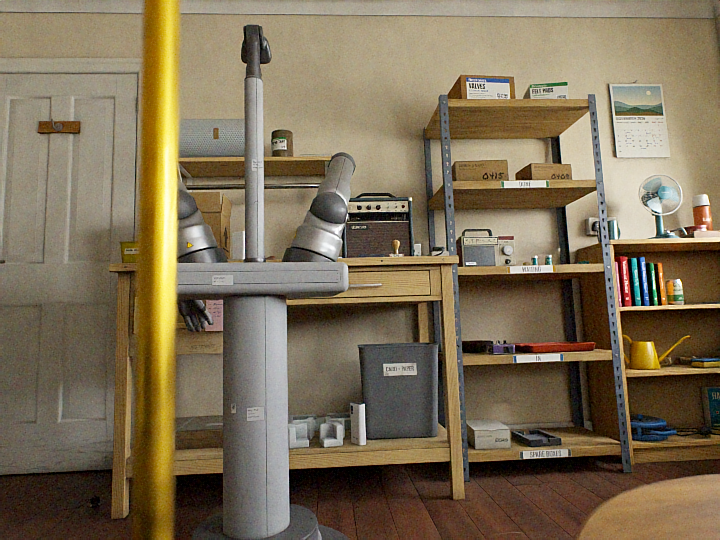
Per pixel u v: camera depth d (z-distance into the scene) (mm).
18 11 2458
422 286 1821
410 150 2500
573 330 2405
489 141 2532
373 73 2540
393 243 1846
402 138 2505
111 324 2304
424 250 2440
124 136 2419
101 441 2237
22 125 2399
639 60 2643
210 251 1251
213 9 2521
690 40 2677
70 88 2433
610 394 2206
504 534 1443
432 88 2549
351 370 2345
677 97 2629
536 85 2196
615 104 2586
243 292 1180
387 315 2388
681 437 2177
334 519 1594
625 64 2635
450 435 1758
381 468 2136
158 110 243
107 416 2252
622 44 2648
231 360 1211
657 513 303
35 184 2367
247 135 1302
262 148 1314
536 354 2008
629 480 1880
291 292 1207
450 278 1830
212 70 2488
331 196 1354
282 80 2505
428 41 2581
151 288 232
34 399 2252
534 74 2595
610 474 1958
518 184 2092
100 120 2426
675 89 2634
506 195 2209
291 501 1770
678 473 1942
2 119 2392
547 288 2454
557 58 2614
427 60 2567
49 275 2315
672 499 326
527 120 2295
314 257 1287
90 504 1806
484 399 2367
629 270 2226
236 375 1200
